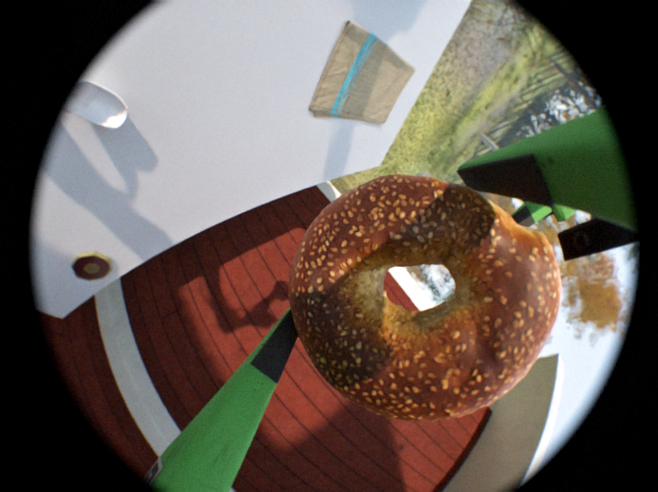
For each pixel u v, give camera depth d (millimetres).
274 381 56
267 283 797
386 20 186
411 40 247
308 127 359
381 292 69
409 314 59
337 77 275
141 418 270
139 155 166
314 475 399
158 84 115
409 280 1028
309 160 457
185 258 719
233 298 716
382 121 476
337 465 446
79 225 128
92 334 278
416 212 51
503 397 719
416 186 53
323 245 65
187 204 307
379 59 272
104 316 391
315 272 66
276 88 238
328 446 494
